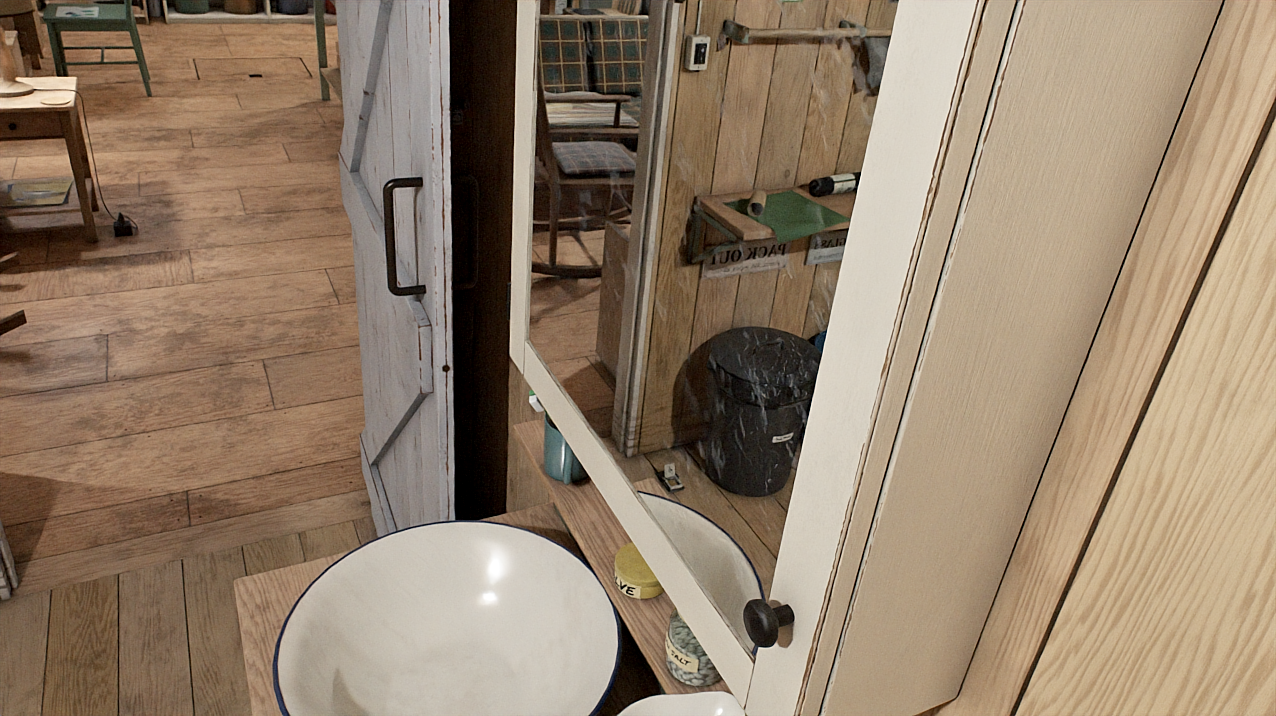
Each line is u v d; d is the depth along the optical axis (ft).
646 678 3.787
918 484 1.697
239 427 9.209
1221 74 1.459
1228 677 1.600
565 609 3.783
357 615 3.695
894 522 1.723
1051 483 1.878
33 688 6.435
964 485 1.771
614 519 3.766
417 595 3.884
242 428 9.200
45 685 6.463
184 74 19.603
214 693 6.531
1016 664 2.039
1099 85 1.395
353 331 11.035
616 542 3.648
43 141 15.464
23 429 8.871
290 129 17.180
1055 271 1.572
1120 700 1.808
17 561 7.424
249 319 11.051
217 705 6.449
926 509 1.751
